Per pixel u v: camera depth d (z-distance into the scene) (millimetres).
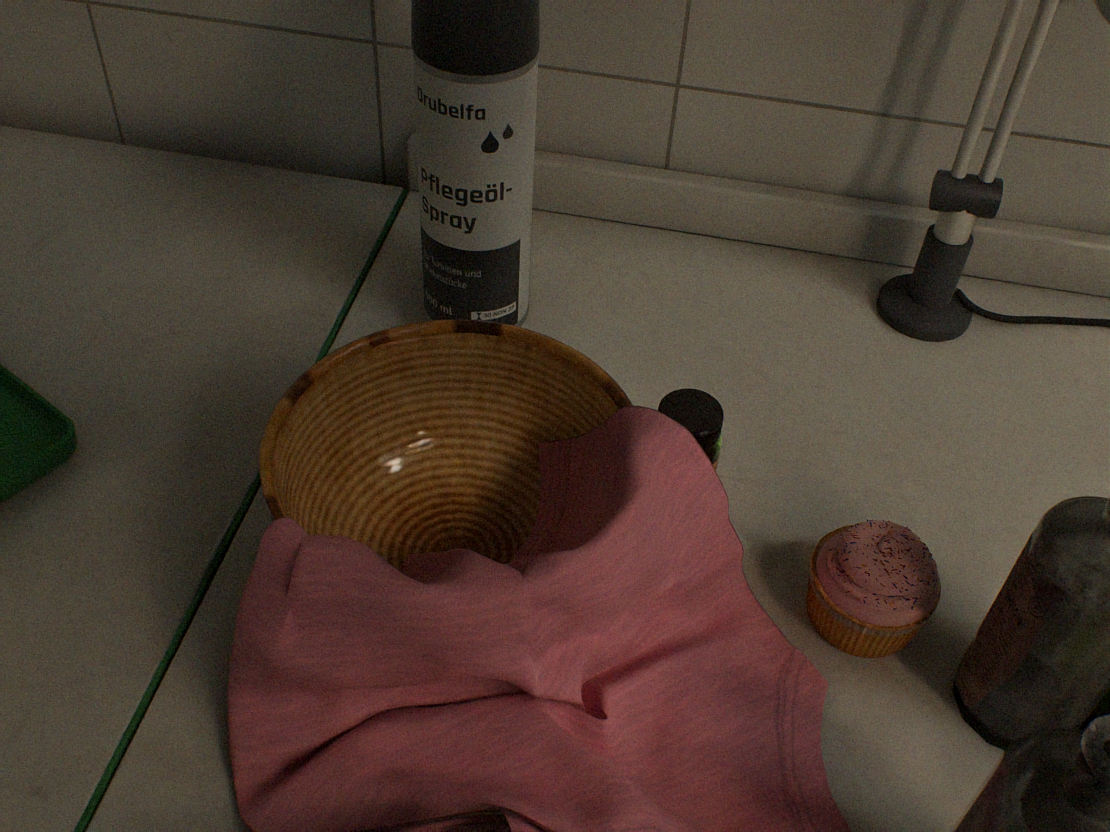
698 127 735
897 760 504
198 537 571
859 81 692
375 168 805
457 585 439
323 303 704
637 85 722
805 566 578
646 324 705
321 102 775
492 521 569
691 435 502
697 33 690
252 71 768
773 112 717
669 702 504
